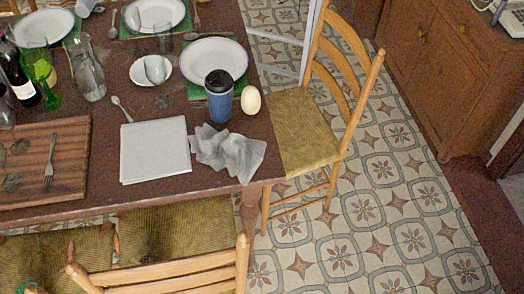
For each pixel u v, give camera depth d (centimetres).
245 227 138.2
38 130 116.1
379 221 189.3
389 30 239.9
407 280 171.6
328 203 185.9
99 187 105.5
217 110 116.0
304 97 175.8
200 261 85.8
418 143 220.6
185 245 131.3
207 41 141.7
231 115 123.6
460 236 185.7
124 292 93.2
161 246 130.6
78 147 112.9
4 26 148.0
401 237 184.5
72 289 119.8
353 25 267.5
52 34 143.7
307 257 176.7
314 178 203.2
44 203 101.0
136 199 103.9
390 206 194.7
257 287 167.4
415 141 221.4
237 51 139.2
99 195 104.0
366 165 209.6
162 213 137.6
